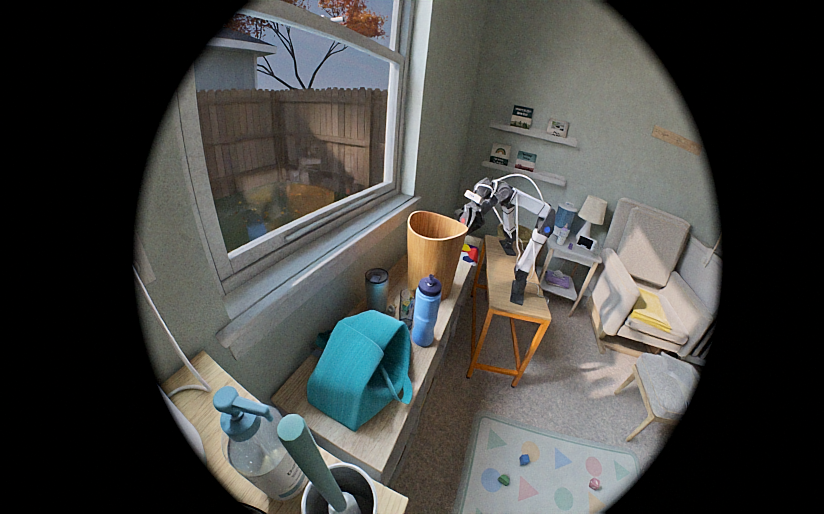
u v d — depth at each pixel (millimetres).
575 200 2012
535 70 1709
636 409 1249
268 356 572
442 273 942
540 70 1695
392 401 642
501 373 1338
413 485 906
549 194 2081
